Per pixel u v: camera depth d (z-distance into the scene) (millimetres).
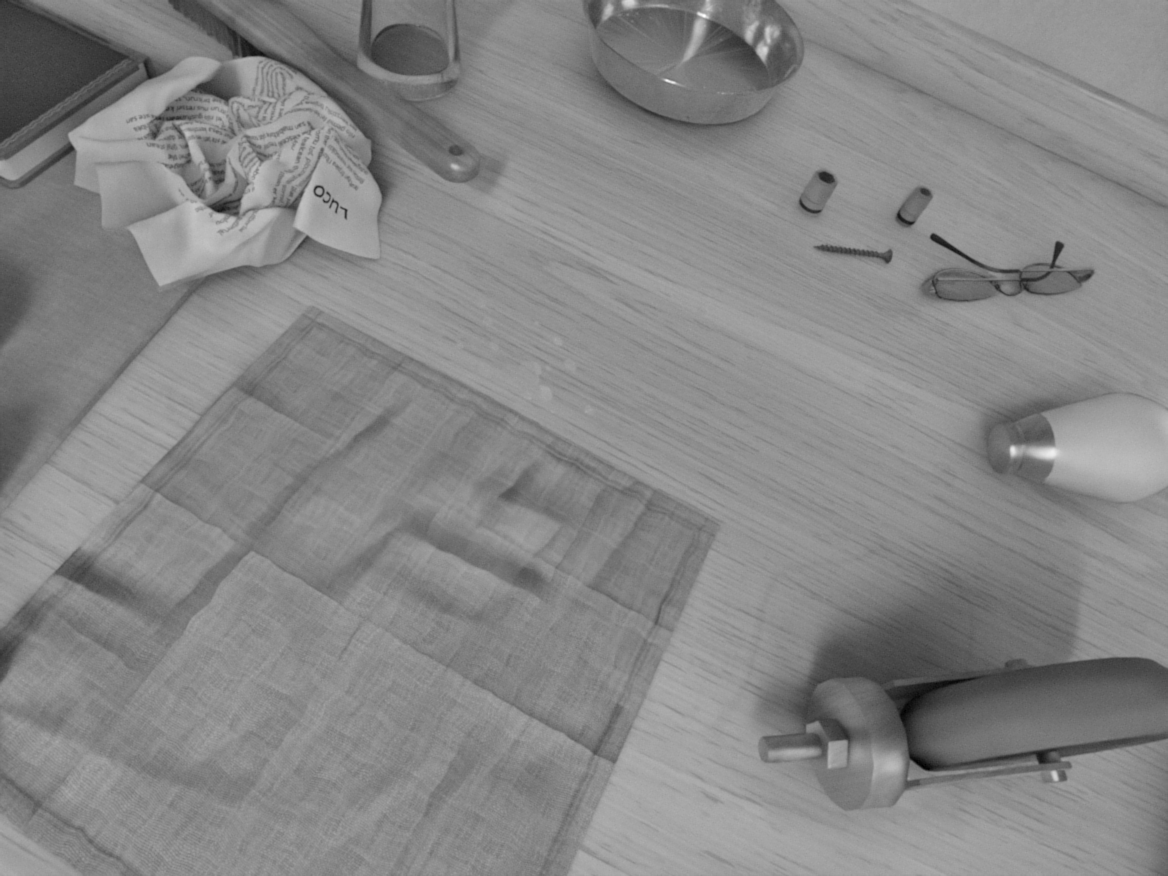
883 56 557
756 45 529
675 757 293
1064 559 373
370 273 384
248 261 345
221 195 366
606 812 278
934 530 368
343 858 254
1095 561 376
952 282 444
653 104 467
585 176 449
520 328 384
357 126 436
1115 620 361
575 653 304
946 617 345
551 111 474
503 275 399
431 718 282
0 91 368
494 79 480
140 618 281
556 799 276
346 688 282
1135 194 552
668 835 278
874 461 382
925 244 475
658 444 364
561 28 521
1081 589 366
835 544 354
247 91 413
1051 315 464
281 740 269
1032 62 521
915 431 397
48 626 273
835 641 329
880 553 356
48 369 321
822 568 346
